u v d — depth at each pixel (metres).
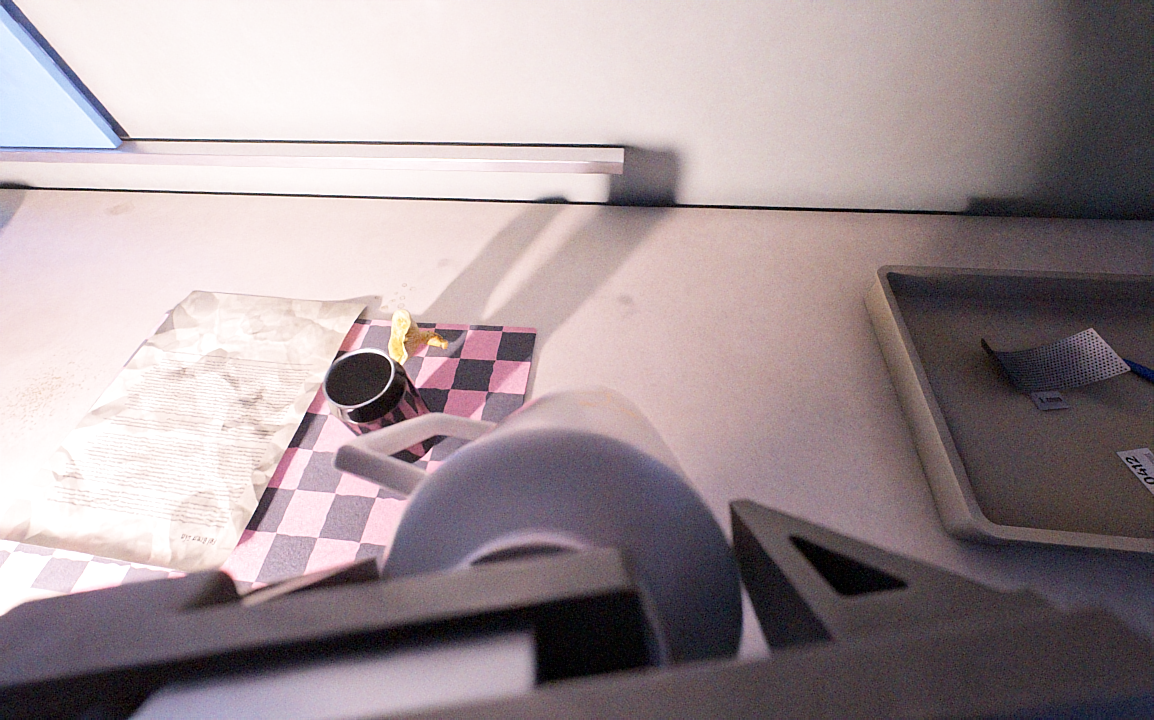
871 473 0.415
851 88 0.503
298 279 0.599
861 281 0.547
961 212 0.612
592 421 0.109
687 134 0.566
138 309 0.583
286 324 0.549
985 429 0.429
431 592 0.051
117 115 0.634
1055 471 0.403
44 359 0.543
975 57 0.467
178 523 0.417
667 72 0.511
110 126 0.651
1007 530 0.340
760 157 0.580
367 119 0.597
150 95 0.603
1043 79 0.476
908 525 0.388
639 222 0.629
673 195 0.640
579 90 0.537
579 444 0.093
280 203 0.697
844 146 0.557
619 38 0.488
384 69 0.542
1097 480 0.397
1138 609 0.345
